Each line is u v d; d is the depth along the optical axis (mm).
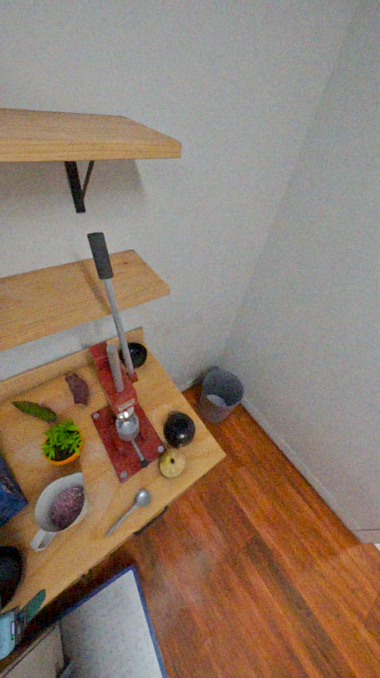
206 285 1145
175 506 1433
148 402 906
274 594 1236
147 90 516
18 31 374
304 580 1286
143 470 753
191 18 480
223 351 1878
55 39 400
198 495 1484
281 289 1213
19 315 520
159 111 555
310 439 1455
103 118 467
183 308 1163
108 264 409
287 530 1423
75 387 854
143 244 778
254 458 1672
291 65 663
